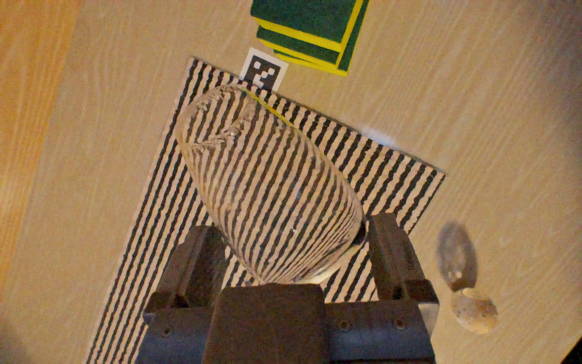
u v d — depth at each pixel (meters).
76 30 0.441
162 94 0.426
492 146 0.348
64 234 0.495
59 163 0.479
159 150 0.434
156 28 0.415
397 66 0.358
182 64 0.414
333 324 0.101
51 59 0.432
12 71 0.395
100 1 0.427
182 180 0.433
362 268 0.395
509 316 0.368
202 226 0.162
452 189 0.363
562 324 0.357
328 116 0.382
